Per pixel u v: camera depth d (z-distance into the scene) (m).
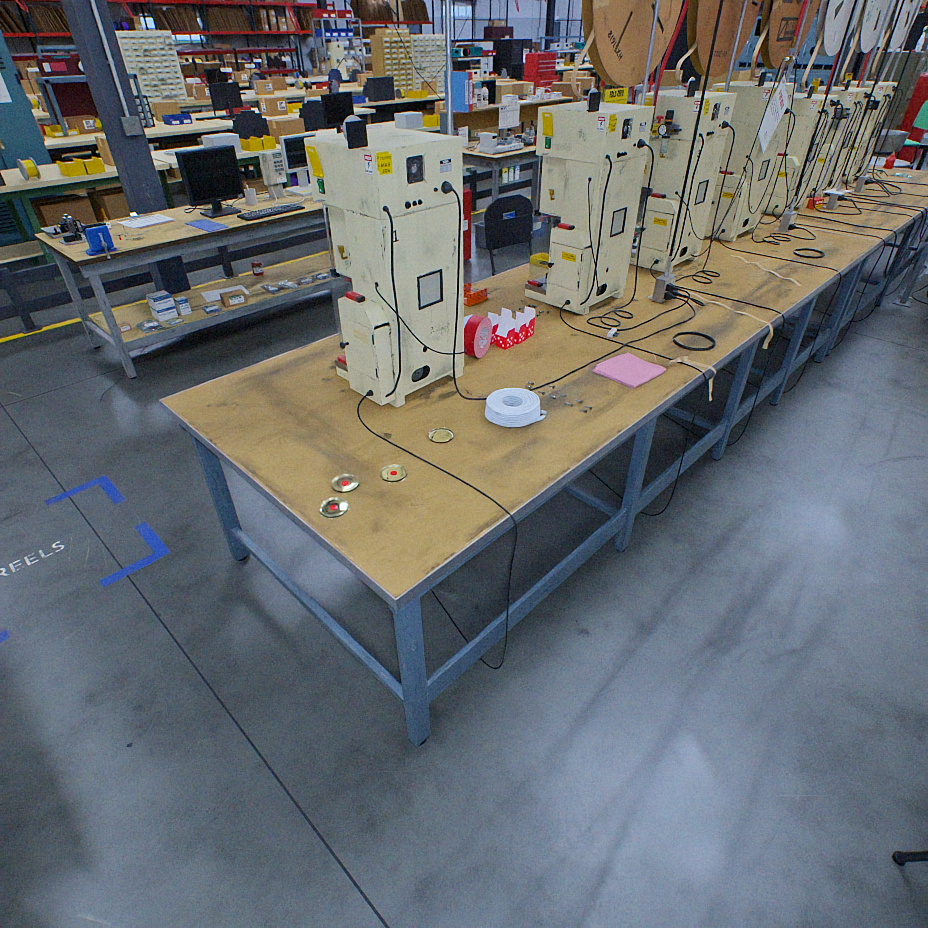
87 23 3.528
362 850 1.544
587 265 2.354
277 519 2.594
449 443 1.732
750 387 3.513
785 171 3.253
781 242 3.321
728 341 2.280
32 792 1.668
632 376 2.032
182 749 1.765
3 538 2.509
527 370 2.098
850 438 3.071
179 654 2.035
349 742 1.779
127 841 1.566
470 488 1.561
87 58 3.629
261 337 4.136
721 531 2.512
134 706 1.879
